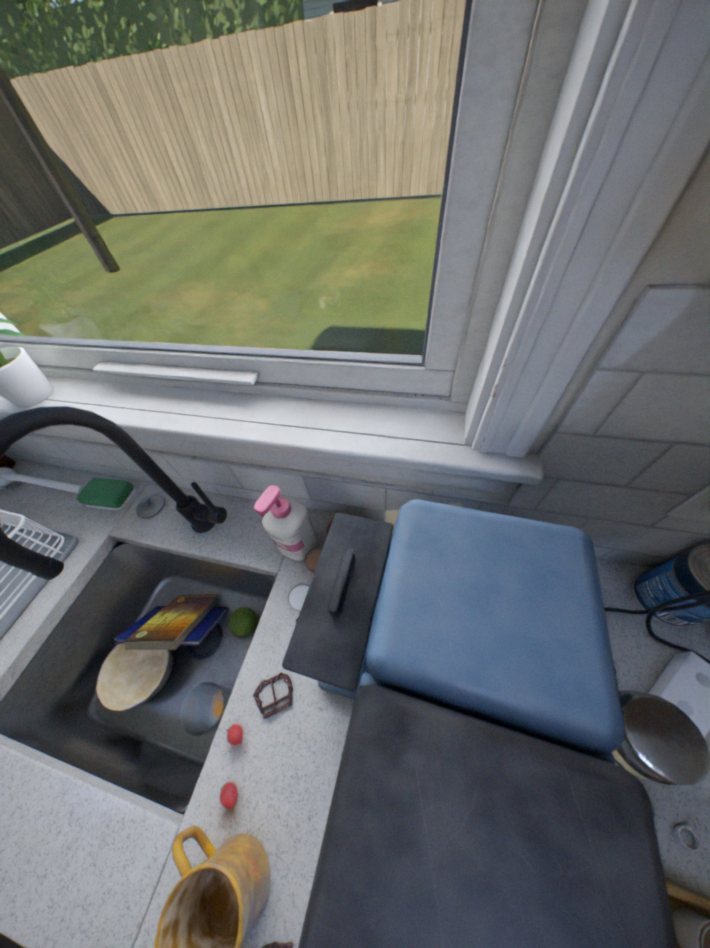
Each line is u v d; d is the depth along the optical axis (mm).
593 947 136
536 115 218
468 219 278
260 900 325
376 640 223
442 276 318
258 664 484
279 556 588
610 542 485
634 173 182
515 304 261
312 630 270
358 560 303
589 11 173
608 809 159
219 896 345
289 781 401
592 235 208
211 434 464
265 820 382
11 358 541
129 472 717
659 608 417
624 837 153
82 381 588
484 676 200
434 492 497
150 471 491
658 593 448
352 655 255
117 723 636
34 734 522
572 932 138
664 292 223
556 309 248
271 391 499
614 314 250
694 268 217
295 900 343
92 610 647
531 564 240
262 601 755
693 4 139
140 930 341
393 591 240
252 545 608
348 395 467
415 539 261
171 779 501
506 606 224
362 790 172
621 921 139
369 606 277
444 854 155
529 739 182
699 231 202
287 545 518
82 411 379
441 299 336
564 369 280
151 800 430
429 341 377
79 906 355
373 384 449
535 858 152
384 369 424
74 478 764
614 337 259
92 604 645
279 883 351
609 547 497
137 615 754
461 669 204
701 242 206
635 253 207
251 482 612
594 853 151
